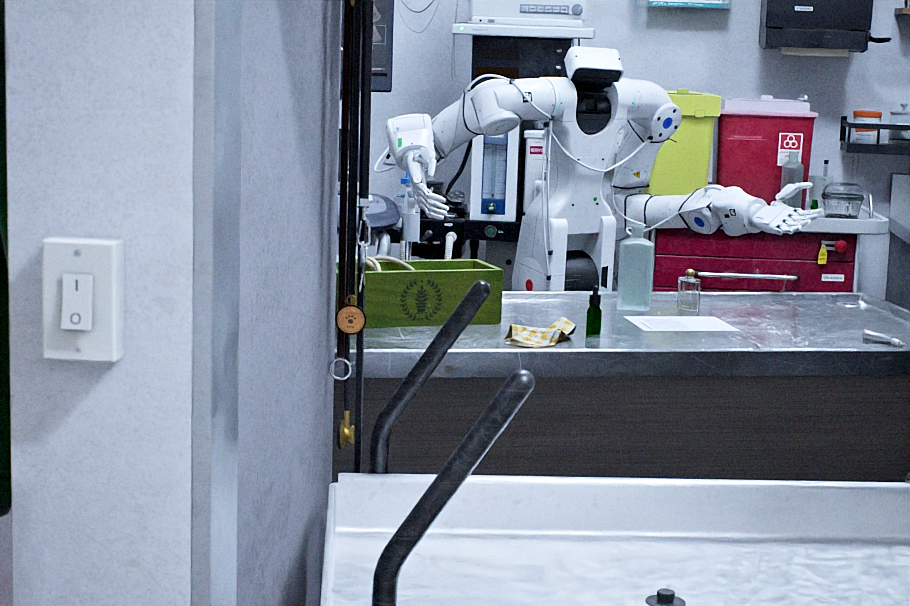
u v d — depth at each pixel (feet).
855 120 16.029
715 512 8.270
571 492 8.210
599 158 12.682
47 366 5.212
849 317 11.304
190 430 5.205
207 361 5.161
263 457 6.896
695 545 8.178
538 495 8.203
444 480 6.062
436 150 12.716
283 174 7.033
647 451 9.796
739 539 8.276
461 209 15.693
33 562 5.329
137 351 5.177
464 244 15.806
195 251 5.105
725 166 15.200
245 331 6.416
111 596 5.324
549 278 12.615
